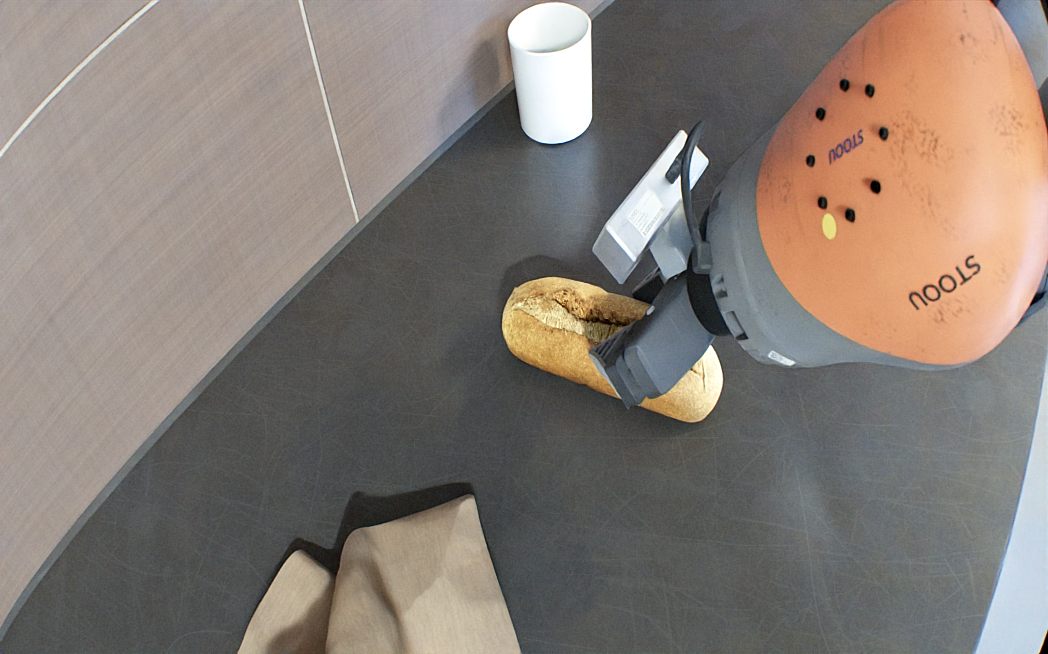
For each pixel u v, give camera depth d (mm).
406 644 412
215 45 486
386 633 398
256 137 547
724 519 459
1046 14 181
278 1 515
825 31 774
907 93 230
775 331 333
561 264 610
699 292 403
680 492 475
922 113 224
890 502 442
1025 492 1258
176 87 473
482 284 609
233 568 483
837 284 278
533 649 428
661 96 729
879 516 438
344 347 590
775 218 308
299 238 621
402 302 610
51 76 384
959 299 231
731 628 416
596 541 464
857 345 295
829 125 271
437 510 473
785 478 468
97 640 453
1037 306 274
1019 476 425
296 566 465
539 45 719
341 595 403
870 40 253
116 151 450
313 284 638
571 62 649
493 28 718
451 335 582
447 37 673
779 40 770
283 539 493
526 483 496
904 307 252
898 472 453
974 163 207
